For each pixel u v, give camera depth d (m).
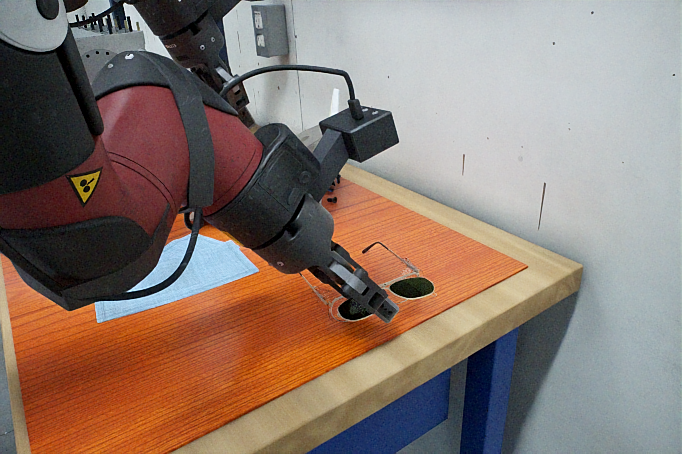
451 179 0.834
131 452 0.426
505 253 0.693
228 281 0.660
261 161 0.415
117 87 0.343
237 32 1.339
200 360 0.527
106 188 0.252
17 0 0.174
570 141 0.635
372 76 0.925
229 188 0.398
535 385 0.812
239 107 0.714
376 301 0.489
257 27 1.120
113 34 1.041
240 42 1.342
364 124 0.449
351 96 0.457
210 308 0.610
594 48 0.574
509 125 0.705
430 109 0.826
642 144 0.562
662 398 0.631
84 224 0.247
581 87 0.601
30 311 0.623
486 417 0.762
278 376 0.500
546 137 0.662
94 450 0.429
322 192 0.473
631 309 0.632
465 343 0.555
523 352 0.813
